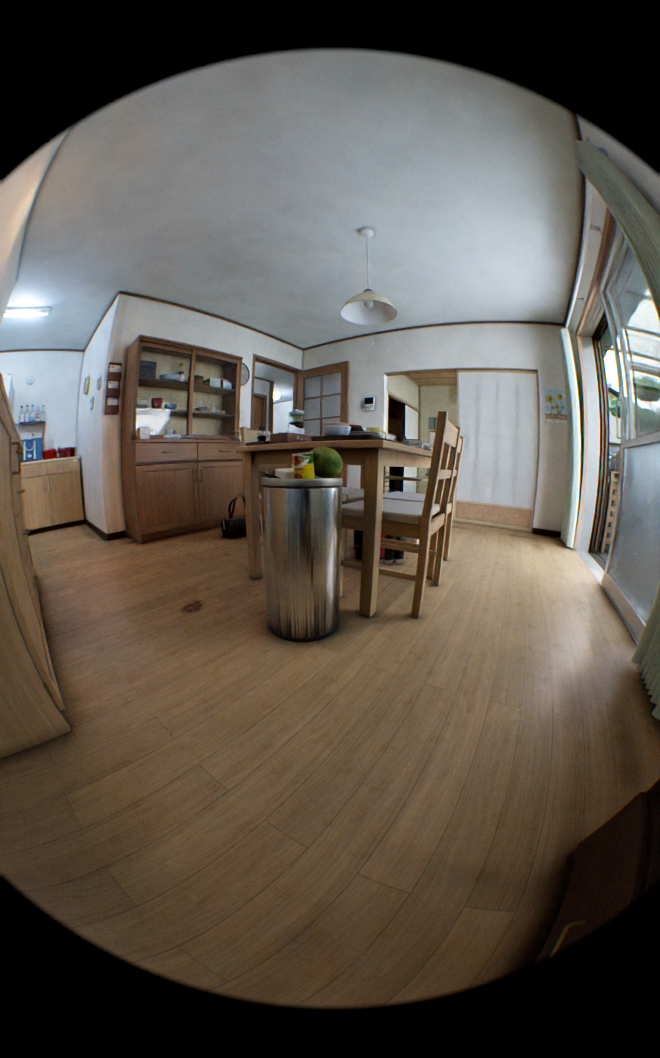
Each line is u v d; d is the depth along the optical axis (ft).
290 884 0.775
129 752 1.531
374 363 11.869
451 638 3.506
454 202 3.200
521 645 3.160
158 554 6.575
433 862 0.884
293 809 1.360
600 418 6.223
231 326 9.921
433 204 3.432
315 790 1.534
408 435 18.921
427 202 3.405
